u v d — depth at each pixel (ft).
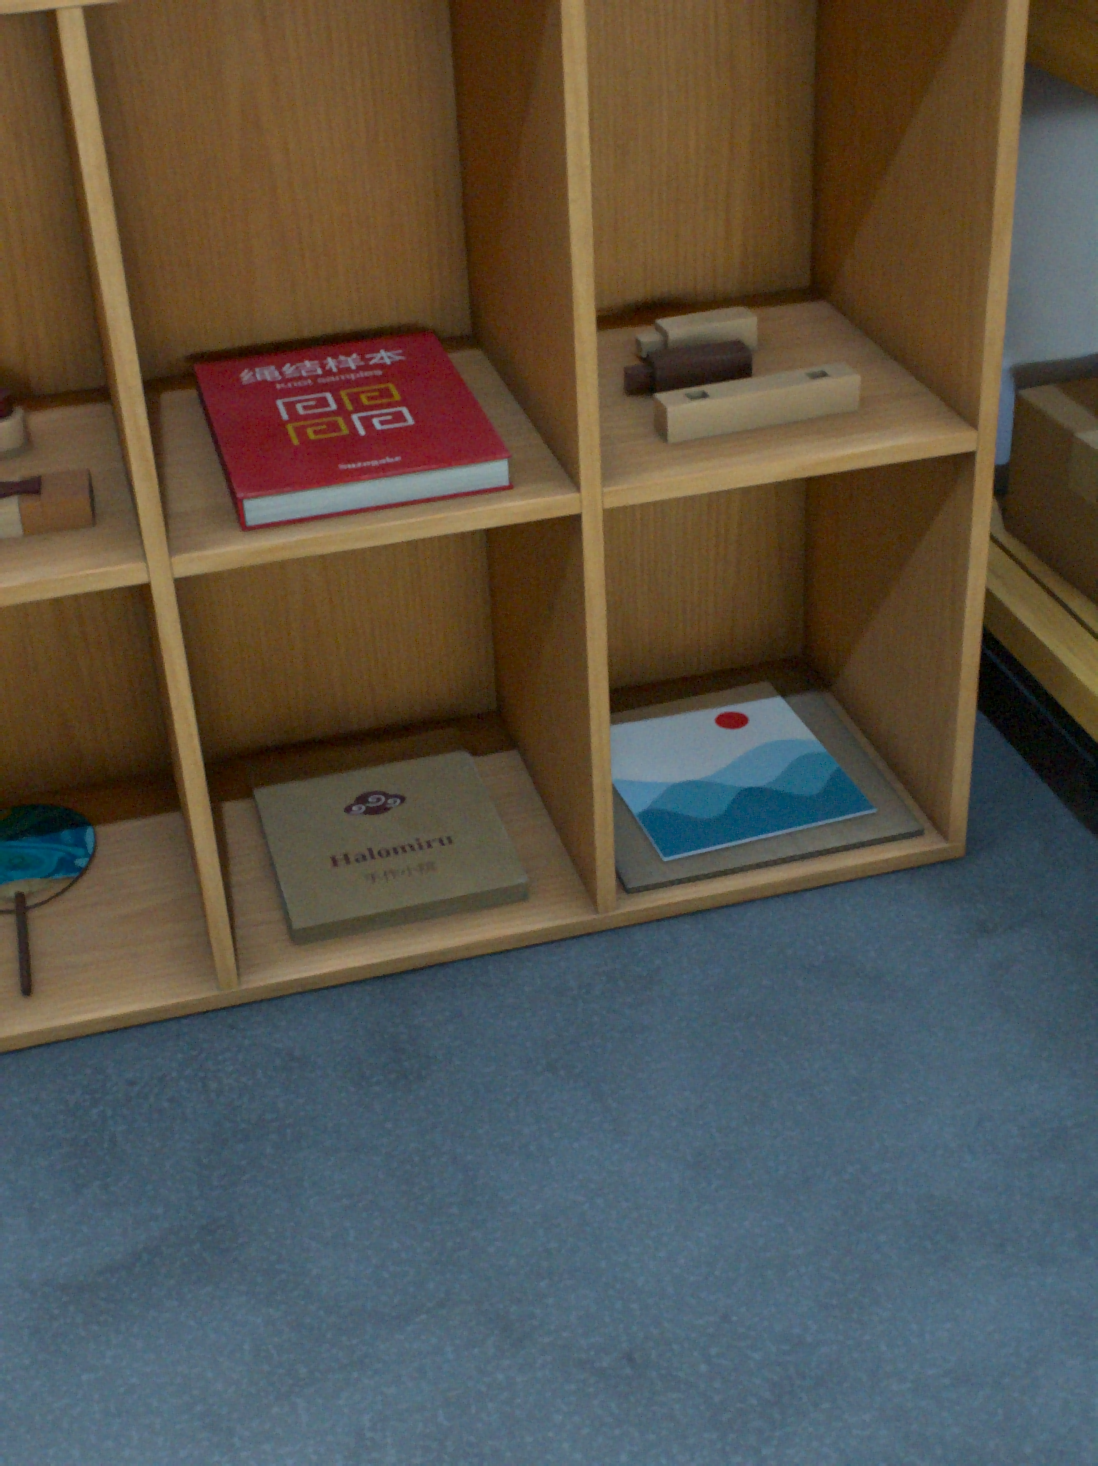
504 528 5.759
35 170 5.177
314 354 5.389
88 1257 4.552
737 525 6.284
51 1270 4.523
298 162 5.348
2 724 5.955
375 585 6.052
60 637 5.863
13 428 5.091
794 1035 5.096
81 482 4.776
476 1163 4.757
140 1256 4.549
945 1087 4.908
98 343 5.452
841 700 6.308
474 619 6.203
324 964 5.331
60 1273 4.514
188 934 5.467
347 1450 4.071
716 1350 4.249
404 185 5.457
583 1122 4.860
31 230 5.251
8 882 5.687
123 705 6.030
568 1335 4.302
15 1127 4.930
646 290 5.802
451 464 4.750
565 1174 4.714
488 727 6.308
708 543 6.289
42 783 6.091
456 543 6.054
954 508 5.221
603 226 5.668
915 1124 4.803
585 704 5.148
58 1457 4.084
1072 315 6.259
